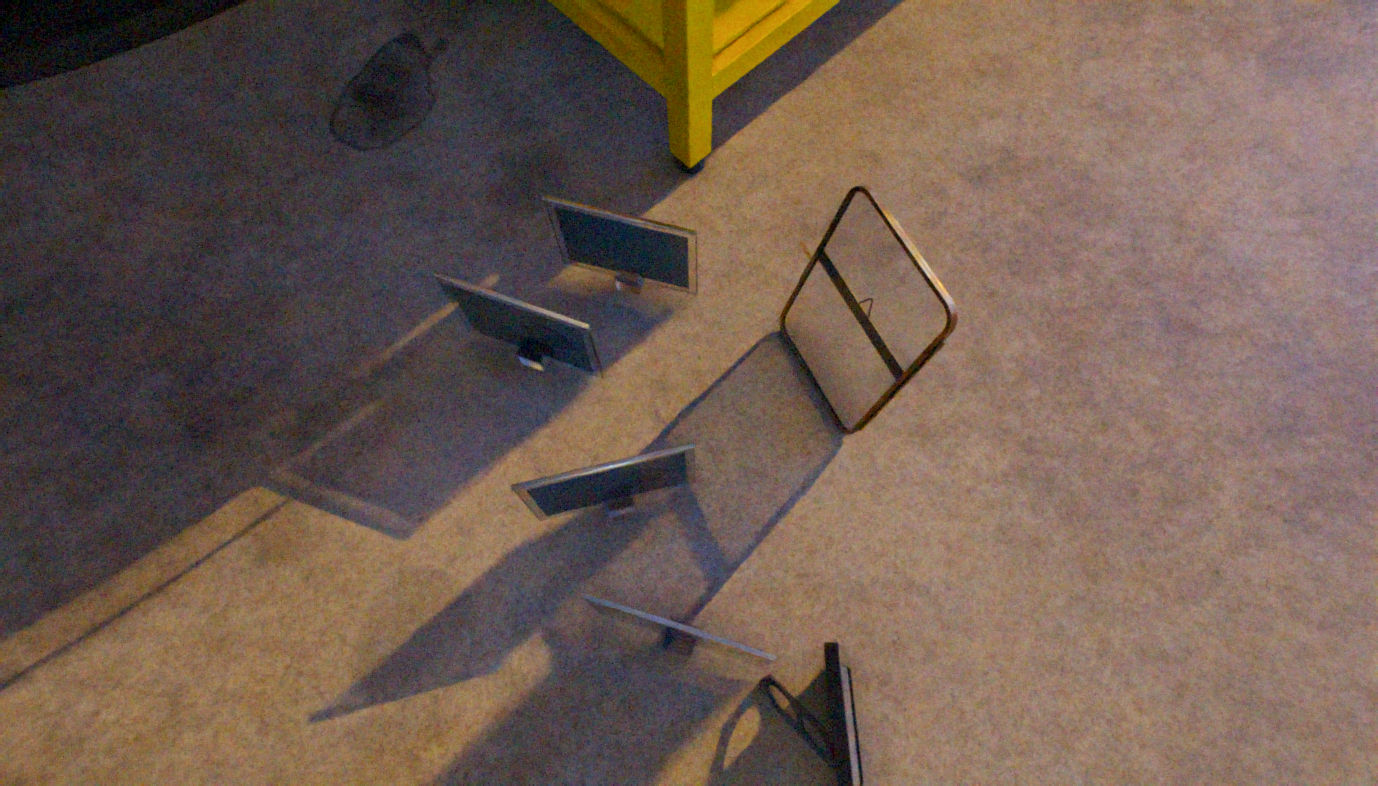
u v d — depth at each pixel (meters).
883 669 0.722
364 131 0.982
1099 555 0.766
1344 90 0.992
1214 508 0.786
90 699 0.719
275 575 0.758
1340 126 0.972
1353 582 0.760
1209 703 0.715
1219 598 0.751
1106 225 0.924
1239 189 0.942
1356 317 0.871
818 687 0.716
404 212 0.933
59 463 0.806
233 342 0.861
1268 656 0.732
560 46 1.042
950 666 0.724
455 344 0.861
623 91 1.011
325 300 0.883
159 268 0.898
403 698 0.713
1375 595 0.756
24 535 0.778
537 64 1.029
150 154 0.961
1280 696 0.719
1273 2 1.051
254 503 0.787
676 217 0.931
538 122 0.990
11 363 0.849
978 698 0.713
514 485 0.656
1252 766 0.697
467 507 0.785
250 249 0.910
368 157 0.965
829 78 1.020
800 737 0.699
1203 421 0.823
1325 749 0.705
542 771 0.689
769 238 0.919
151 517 0.782
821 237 0.919
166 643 0.735
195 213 0.929
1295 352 0.855
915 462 0.804
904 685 0.717
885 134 0.982
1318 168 0.950
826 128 0.986
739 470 0.801
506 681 0.718
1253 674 0.725
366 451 0.810
